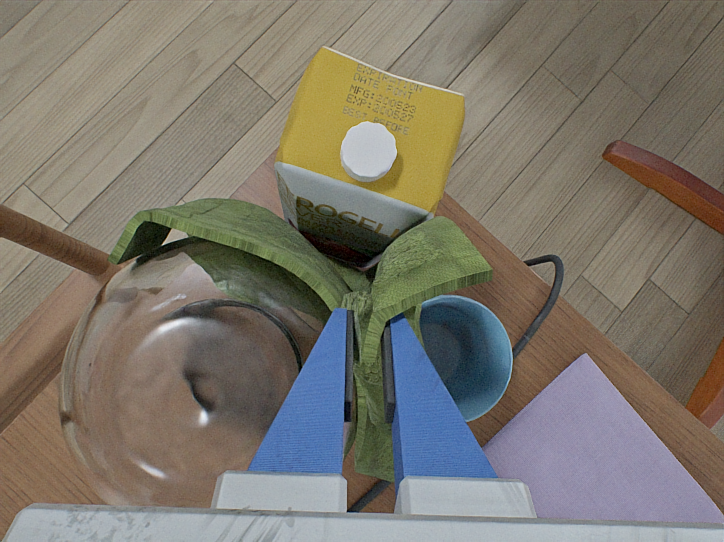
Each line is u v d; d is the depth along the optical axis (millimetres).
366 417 197
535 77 1211
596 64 1230
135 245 195
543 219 1180
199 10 1144
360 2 1185
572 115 1212
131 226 184
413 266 139
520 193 1180
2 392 613
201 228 185
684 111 1242
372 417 182
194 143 1115
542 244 1174
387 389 115
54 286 1058
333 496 88
